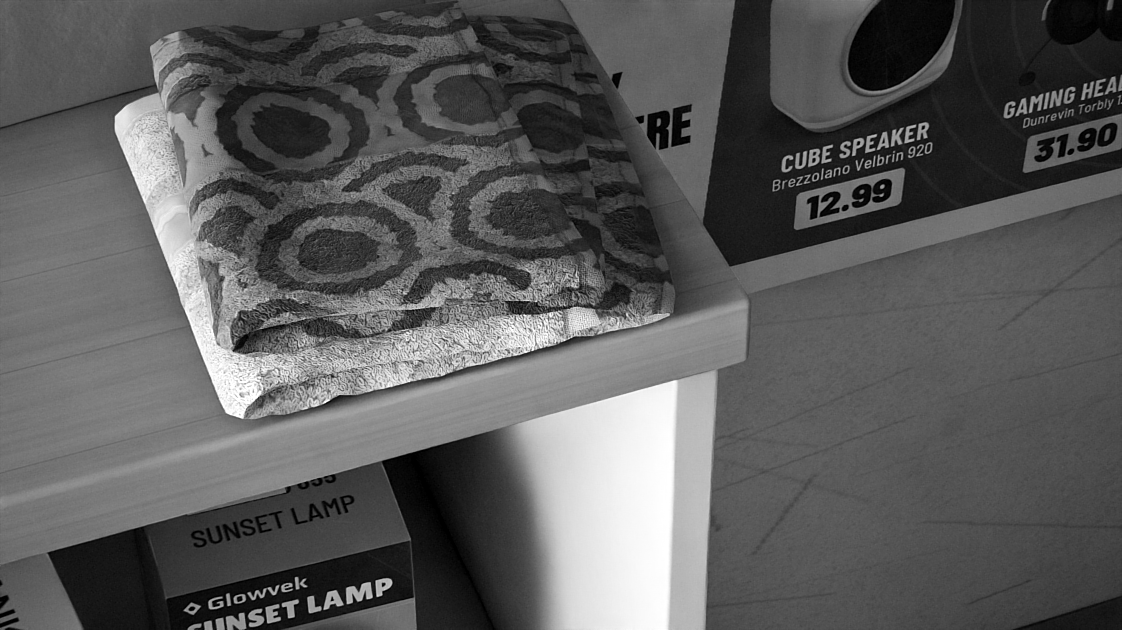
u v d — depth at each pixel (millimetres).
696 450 999
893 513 1742
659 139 1420
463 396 912
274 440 893
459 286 889
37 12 977
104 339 922
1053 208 1571
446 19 999
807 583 1758
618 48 1368
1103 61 1504
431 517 1419
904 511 1745
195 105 946
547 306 901
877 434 1683
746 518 1690
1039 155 1536
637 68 1382
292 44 987
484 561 1349
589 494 1121
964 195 1535
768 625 1772
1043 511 1801
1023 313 1658
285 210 919
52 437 888
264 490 907
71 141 998
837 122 1460
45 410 897
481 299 892
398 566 1202
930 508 1753
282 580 1184
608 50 1367
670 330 928
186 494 895
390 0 1044
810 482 1690
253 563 1183
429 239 909
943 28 1442
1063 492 1795
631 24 1361
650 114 1406
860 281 1584
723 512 1678
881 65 1444
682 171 1441
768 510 1693
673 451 995
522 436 1207
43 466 878
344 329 889
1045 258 1631
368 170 936
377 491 1214
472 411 919
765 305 1568
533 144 954
